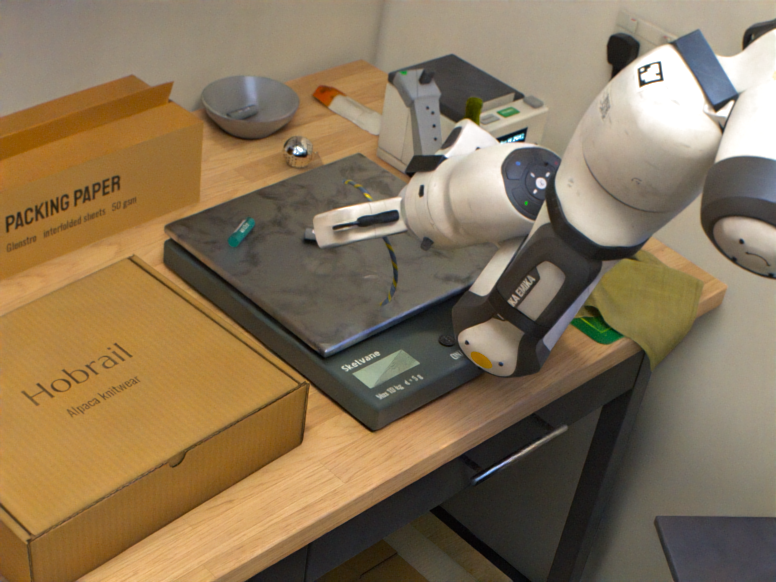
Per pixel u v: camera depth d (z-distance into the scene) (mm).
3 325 1323
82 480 1188
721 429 1902
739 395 1847
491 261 1217
